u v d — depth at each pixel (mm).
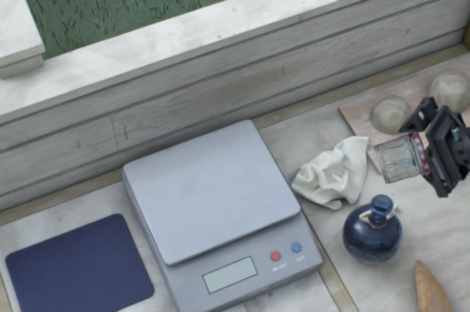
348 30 1506
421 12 1560
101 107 1366
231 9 1403
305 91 1600
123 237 1433
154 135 1495
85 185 1497
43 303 1361
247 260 1354
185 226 1355
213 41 1362
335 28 1480
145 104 1412
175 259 1321
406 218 1467
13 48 1282
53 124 1345
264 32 1399
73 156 1437
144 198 1383
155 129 1482
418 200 1488
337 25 1475
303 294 1382
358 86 1635
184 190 1393
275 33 1415
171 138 1526
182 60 1362
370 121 1570
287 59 1490
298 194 1492
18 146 1352
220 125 1564
